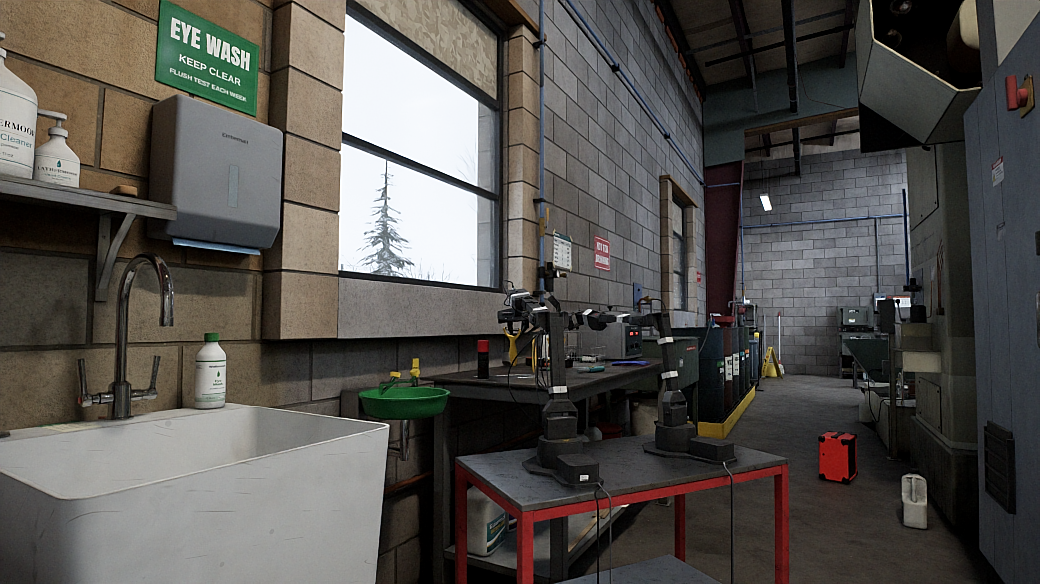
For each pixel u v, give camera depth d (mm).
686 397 4953
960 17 2401
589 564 2275
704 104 8333
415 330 1980
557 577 1751
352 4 1895
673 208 6543
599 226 4040
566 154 3511
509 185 2799
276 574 831
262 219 1382
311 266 1569
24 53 1040
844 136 10589
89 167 1147
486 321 2419
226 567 756
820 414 6010
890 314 3960
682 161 6879
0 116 881
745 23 6658
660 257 5695
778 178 11158
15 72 1027
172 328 1297
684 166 6985
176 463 1129
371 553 1019
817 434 4923
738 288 11460
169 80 1295
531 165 2854
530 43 2888
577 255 3627
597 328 1909
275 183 1419
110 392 1075
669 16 6136
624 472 1411
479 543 1937
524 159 2784
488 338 2597
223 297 1416
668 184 5729
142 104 1242
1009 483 1709
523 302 1735
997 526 1869
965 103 2164
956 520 2485
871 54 2317
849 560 2277
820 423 5466
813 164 10835
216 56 1404
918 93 2297
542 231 2826
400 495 2014
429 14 2317
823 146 10773
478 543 1938
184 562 702
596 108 4040
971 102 2152
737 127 8070
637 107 5057
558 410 1462
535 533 2154
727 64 7660
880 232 10196
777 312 11053
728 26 6701
